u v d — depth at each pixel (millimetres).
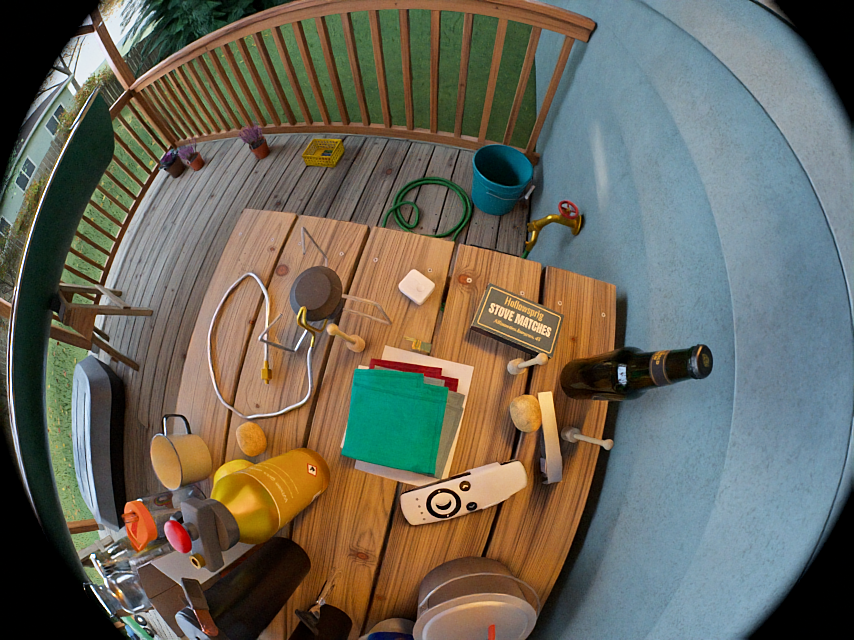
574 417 352
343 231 427
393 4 622
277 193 1357
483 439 344
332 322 385
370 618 245
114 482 654
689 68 201
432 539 300
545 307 366
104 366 911
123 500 682
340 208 1323
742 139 145
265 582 174
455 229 1282
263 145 1364
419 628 177
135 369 999
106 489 557
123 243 1278
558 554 288
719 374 191
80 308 556
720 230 203
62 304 432
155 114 1029
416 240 424
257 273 404
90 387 674
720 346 199
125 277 1201
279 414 339
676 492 188
